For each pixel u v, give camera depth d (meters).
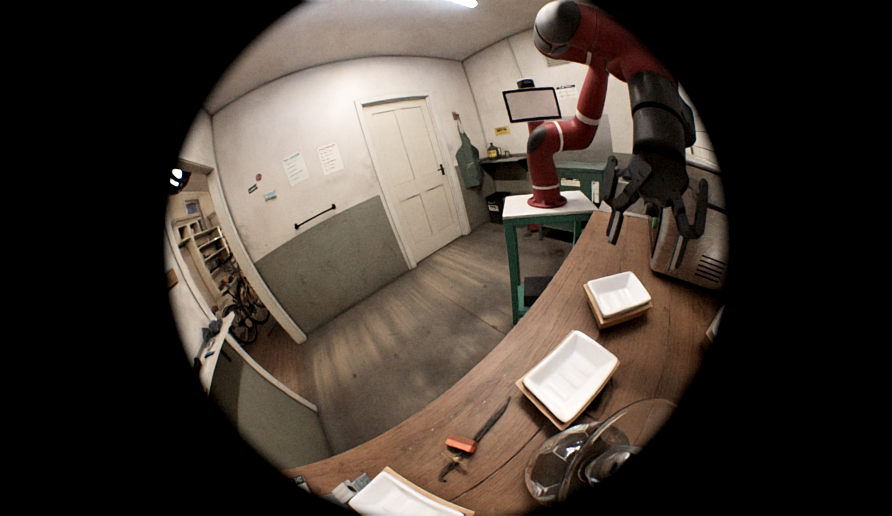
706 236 0.111
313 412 0.773
